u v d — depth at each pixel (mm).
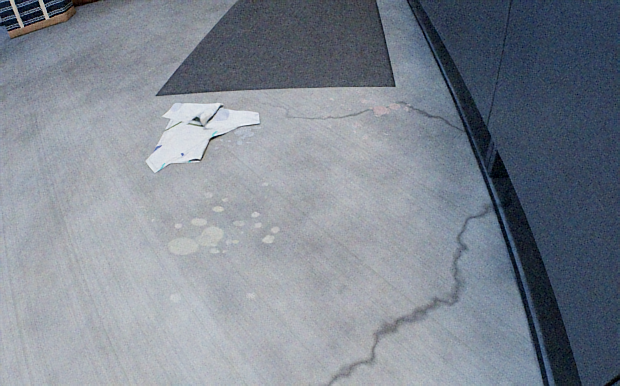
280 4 1501
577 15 293
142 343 449
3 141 898
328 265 525
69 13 1946
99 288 518
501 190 601
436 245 532
